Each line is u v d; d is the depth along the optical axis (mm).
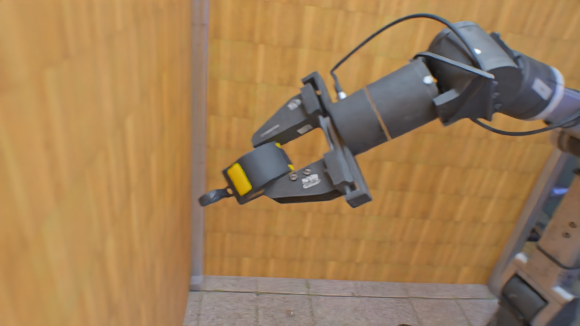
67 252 172
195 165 587
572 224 510
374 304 709
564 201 520
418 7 516
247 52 529
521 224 707
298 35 523
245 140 593
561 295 531
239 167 371
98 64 193
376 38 532
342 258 727
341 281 751
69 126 165
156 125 334
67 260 172
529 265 573
